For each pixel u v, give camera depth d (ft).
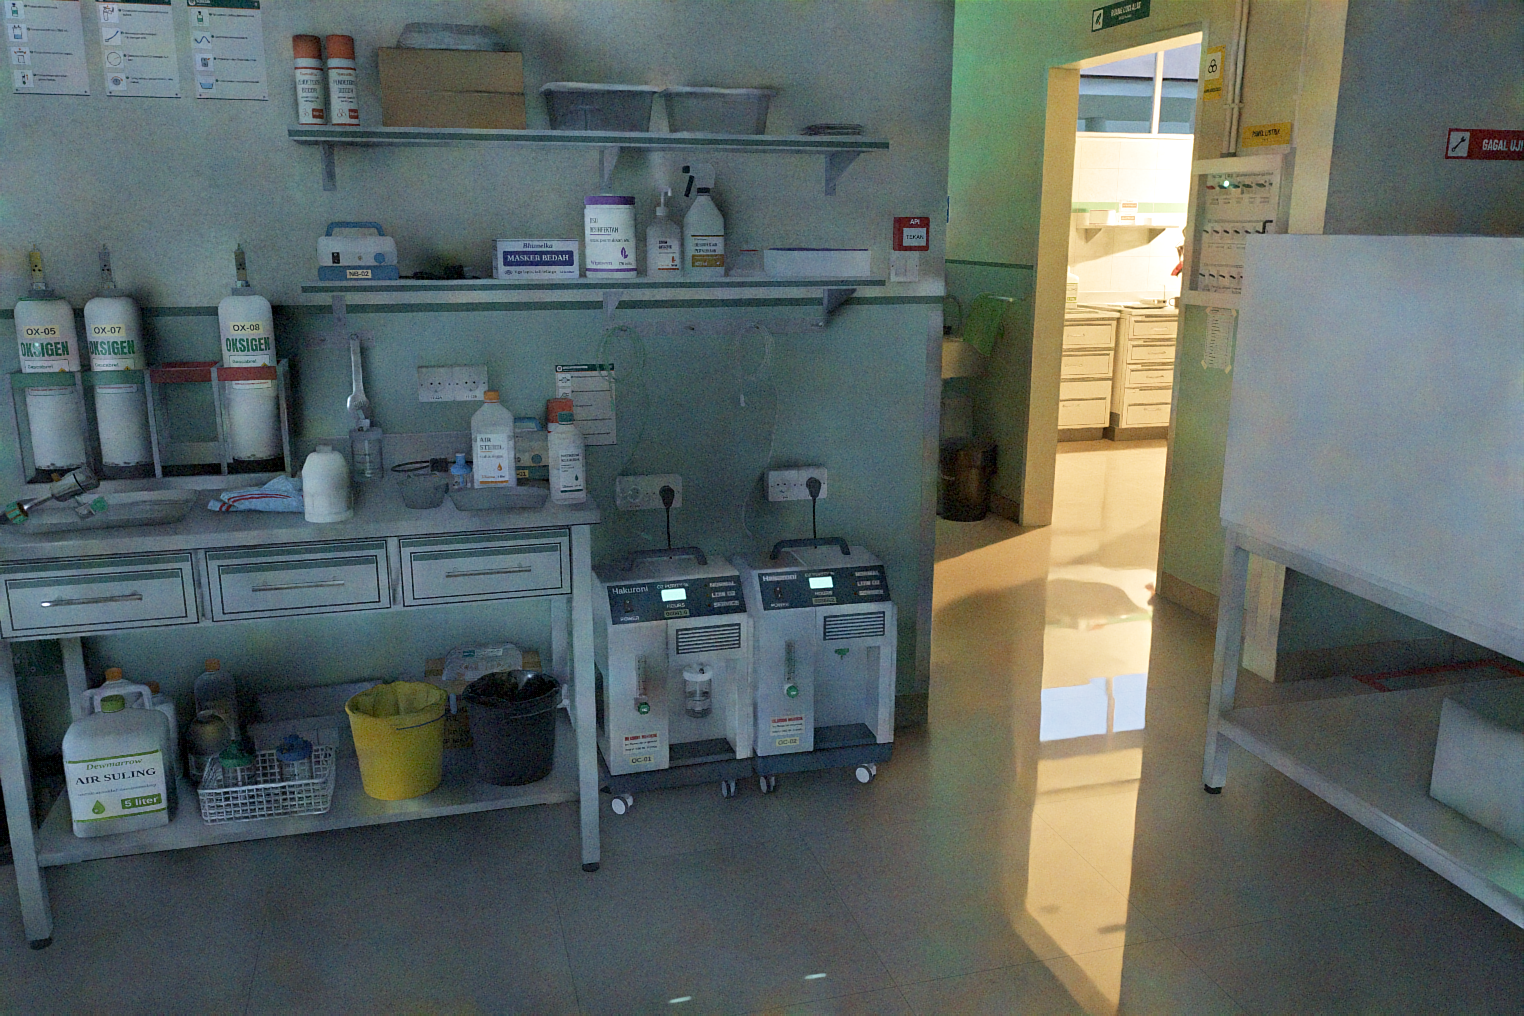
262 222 9.017
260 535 7.641
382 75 8.364
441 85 8.462
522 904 8.498
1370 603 12.749
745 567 9.929
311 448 9.395
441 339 9.560
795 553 10.249
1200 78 14.170
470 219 9.413
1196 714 11.814
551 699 8.831
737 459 10.463
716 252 9.553
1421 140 11.609
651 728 9.519
